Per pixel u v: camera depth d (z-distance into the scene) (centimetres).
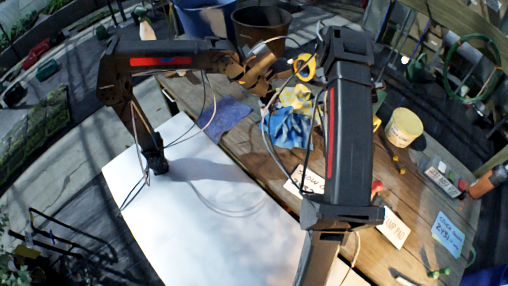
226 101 75.3
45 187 133.5
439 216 49.1
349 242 47.6
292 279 47.9
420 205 52.1
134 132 39.1
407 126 59.5
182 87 80.8
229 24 89.1
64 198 130.0
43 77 236.7
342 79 24.3
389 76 224.4
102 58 28.8
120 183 62.7
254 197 61.6
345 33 25.0
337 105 24.1
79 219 121.7
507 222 107.9
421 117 185.7
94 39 300.5
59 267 97.3
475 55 149.6
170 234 54.2
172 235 54.1
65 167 147.0
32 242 67.5
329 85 27.9
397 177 58.0
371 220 20.8
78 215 123.4
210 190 62.6
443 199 52.5
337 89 24.5
